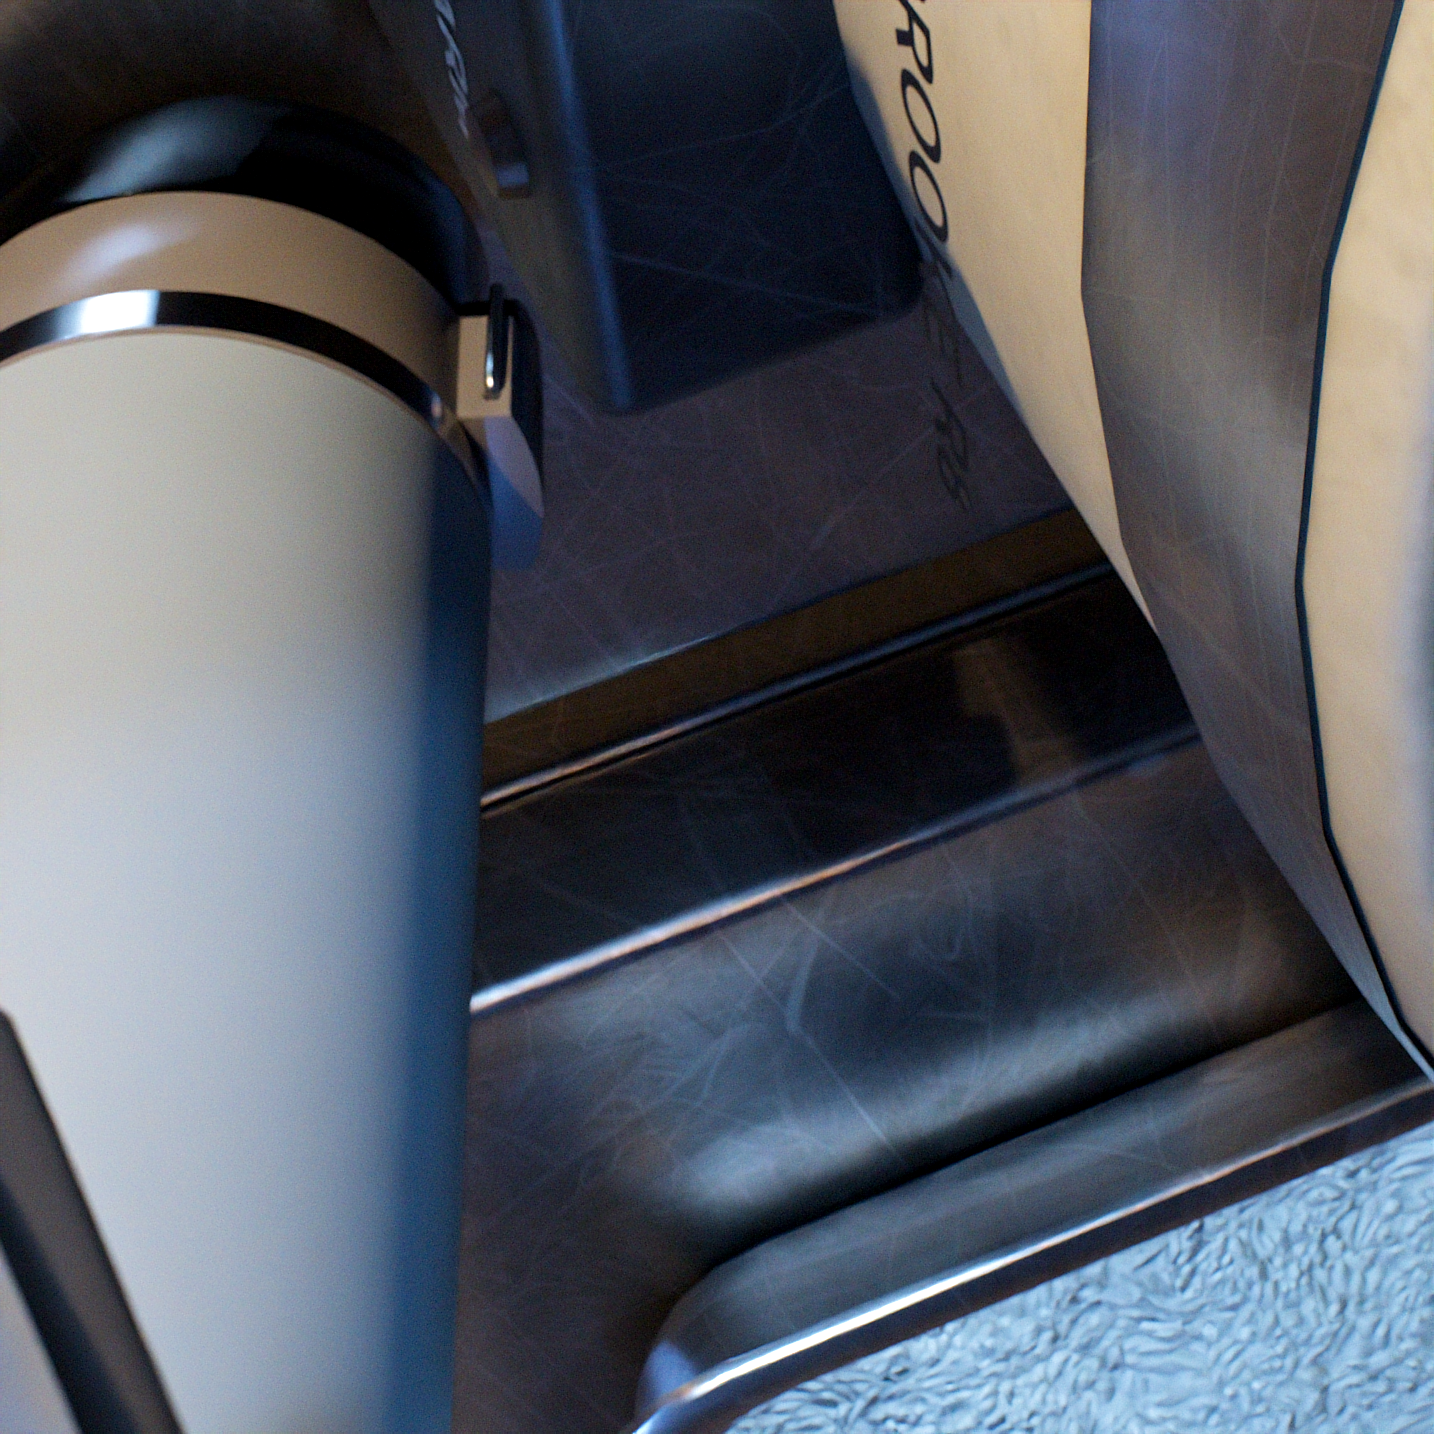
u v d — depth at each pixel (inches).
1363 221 10.09
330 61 20.66
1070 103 11.87
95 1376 2.09
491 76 15.02
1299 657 11.27
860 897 24.81
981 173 13.06
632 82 14.33
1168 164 10.97
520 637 23.96
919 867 24.83
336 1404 14.78
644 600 24.14
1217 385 11.07
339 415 18.55
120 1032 15.50
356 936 16.42
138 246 19.19
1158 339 11.42
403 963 16.61
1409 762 11.20
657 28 14.21
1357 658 11.02
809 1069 25.82
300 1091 15.64
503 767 25.58
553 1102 25.06
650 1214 26.23
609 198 14.65
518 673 24.15
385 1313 15.32
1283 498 10.88
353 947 16.36
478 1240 25.73
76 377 18.50
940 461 14.34
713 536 23.99
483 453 19.59
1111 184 11.45
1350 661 11.07
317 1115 15.62
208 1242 14.89
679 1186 26.15
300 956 16.11
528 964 24.34
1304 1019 27.53
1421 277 9.99
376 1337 15.19
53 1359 2.10
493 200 16.00
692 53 14.34
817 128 14.79
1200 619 12.09
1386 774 11.31
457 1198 16.52
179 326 18.68
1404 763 11.21
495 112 14.98
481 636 18.89
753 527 24.07
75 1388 2.08
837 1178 26.74
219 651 17.13
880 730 25.34
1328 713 11.39
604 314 15.05
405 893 16.88
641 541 23.80
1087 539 26.33
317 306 19.04
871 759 25.17
